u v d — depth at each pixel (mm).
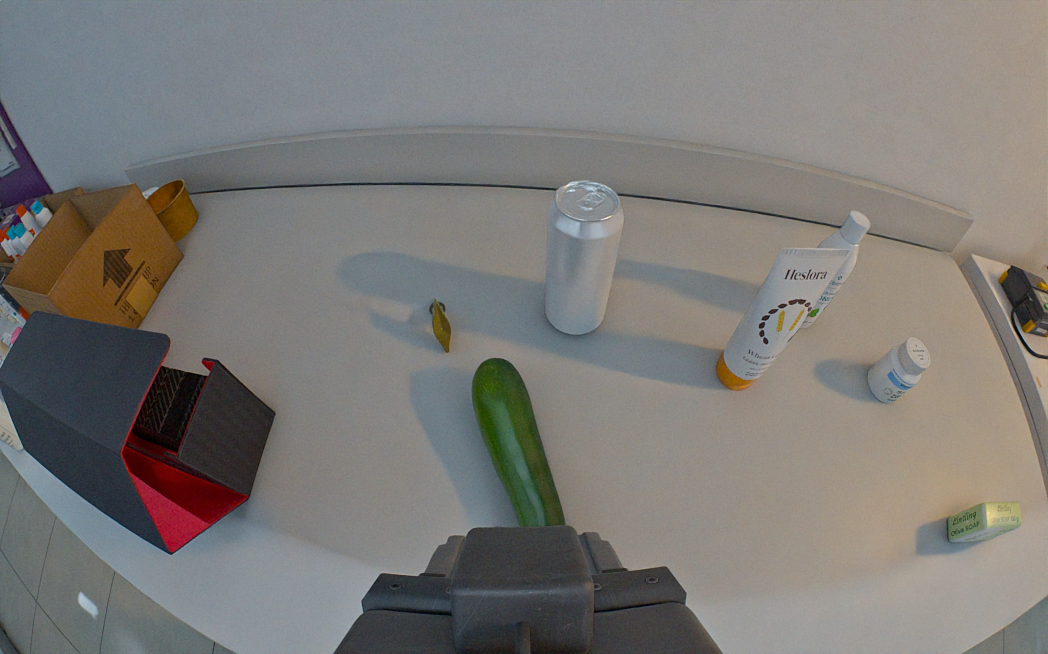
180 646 726
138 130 552
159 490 280
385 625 81
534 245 523
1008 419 317
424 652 72
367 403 391
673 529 312
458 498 335
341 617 263
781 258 265
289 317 458
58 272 433
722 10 372
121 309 413
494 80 492
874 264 504
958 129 372
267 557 288
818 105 433
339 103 530
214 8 389
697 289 475
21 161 561
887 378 349
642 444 362
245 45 445
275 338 439
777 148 501
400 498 333
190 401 284
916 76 346
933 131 394
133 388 210
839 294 468
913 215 495
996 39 239
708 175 536
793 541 291
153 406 280
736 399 385
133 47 410
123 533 271
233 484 300
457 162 576
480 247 522
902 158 449
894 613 222
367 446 363
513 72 481
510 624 72
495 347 431
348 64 480
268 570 280
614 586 104
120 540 265
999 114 317
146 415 271
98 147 577
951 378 373
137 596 790
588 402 390
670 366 412
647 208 568
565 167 564
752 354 338
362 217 568
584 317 406
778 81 424
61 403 193
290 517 314
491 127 543
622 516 322
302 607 264
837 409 368
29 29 292
